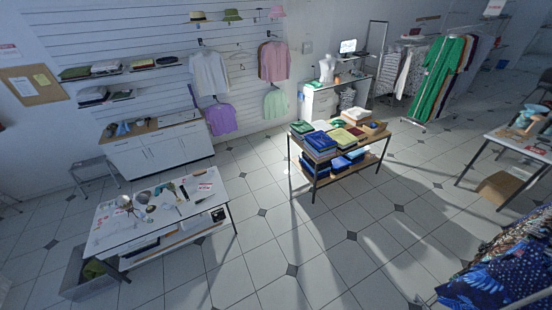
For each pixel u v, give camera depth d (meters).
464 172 2.647
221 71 2.874
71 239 2.405
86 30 2.276
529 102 4.709
